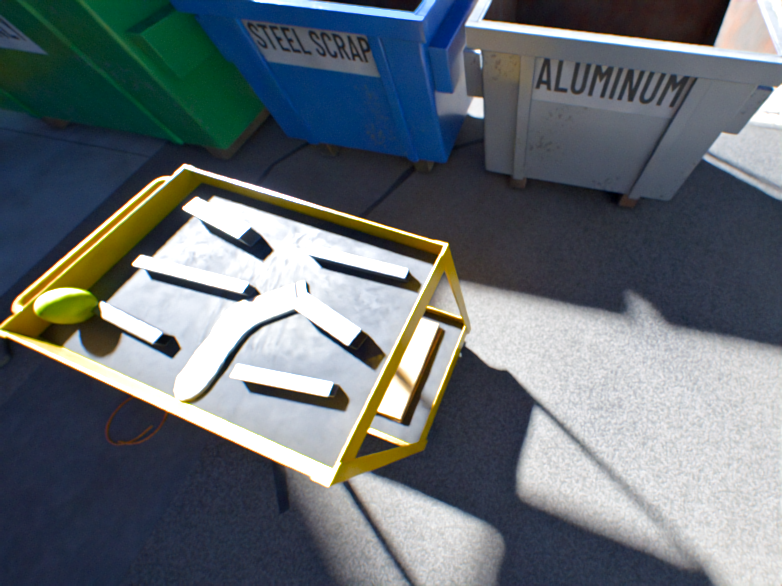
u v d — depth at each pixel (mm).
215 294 641
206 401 543
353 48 1206
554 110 1245
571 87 1149
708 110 1112
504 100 1256
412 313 570
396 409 996
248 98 1766
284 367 571
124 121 1684
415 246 694
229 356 580
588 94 1157
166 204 733
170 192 734
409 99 1354
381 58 1194
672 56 960
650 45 958
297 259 682
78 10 1135
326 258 655
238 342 588
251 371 544
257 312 614
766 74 946
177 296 638
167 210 738
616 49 978
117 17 1202
